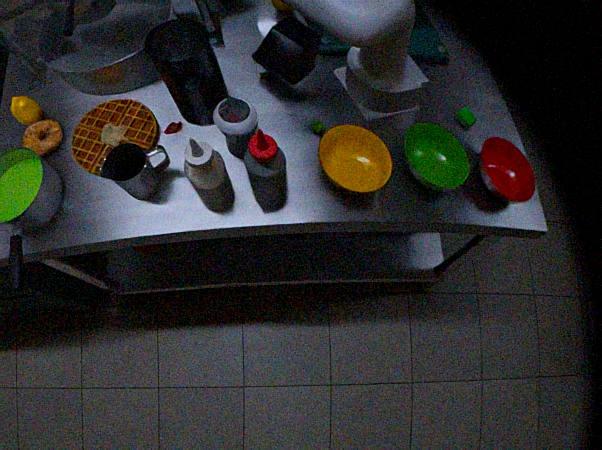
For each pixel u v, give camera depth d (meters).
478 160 0.485
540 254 0.941
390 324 1.217
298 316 1.342
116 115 0.739
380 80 0.487
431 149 0.515
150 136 0.712
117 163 0.682
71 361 1.654
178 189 0.704
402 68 0.450
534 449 0.952
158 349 1.525
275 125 0.636
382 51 0.417
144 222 0.727
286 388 1.353
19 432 1.740
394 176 0.558
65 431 1.658
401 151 0.549
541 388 0.950
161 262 1.318
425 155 0.524
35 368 1.715
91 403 1.619
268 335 1.380
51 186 0.745
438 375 1.143
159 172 0.687
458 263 0.815
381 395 1.226
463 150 0.454
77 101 0.787
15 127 0.846
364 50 0.452
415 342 1.180
